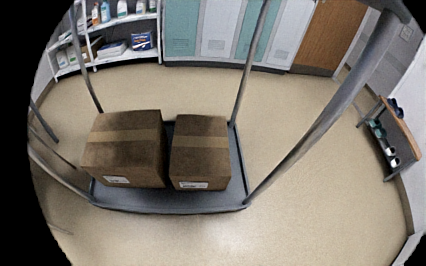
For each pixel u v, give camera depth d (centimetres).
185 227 56.6
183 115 59.0
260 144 92.2
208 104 103.6
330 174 88.8
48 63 58.9
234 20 97.9
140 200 49.5
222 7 87.6
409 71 73.3
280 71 148.9
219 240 56.3
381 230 64.9
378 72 191.5
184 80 115.2
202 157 50.1
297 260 54.0
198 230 57.2
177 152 49.1
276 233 62.1
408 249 37.8
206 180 49.1
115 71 109.1
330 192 80.6
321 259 54.3
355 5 93.1
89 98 84.2
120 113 48.2
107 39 107.9
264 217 66.4
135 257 41.1
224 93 114.0
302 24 103.7
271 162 86.1
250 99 115.8
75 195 44.9
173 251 48.5
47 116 59.6
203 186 53.9
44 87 62.8
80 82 92.1
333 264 51.9
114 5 81.9
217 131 57.8
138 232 48.9
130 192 50.0
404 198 80.1
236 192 61.1
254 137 94.5
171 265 44.2
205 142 53.8
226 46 116.1
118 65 115.6
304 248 58.2
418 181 66.9
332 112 17.9
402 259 33.8
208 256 50.7
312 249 58.0
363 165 100.7
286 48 123.7
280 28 106.9
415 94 72.3
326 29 119.6
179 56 114.9
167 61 118.9
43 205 26.9
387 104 91.4
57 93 76.5
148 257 43.3
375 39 9.4
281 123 107.1
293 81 150.6
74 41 23.7
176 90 106.3
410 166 80.4
